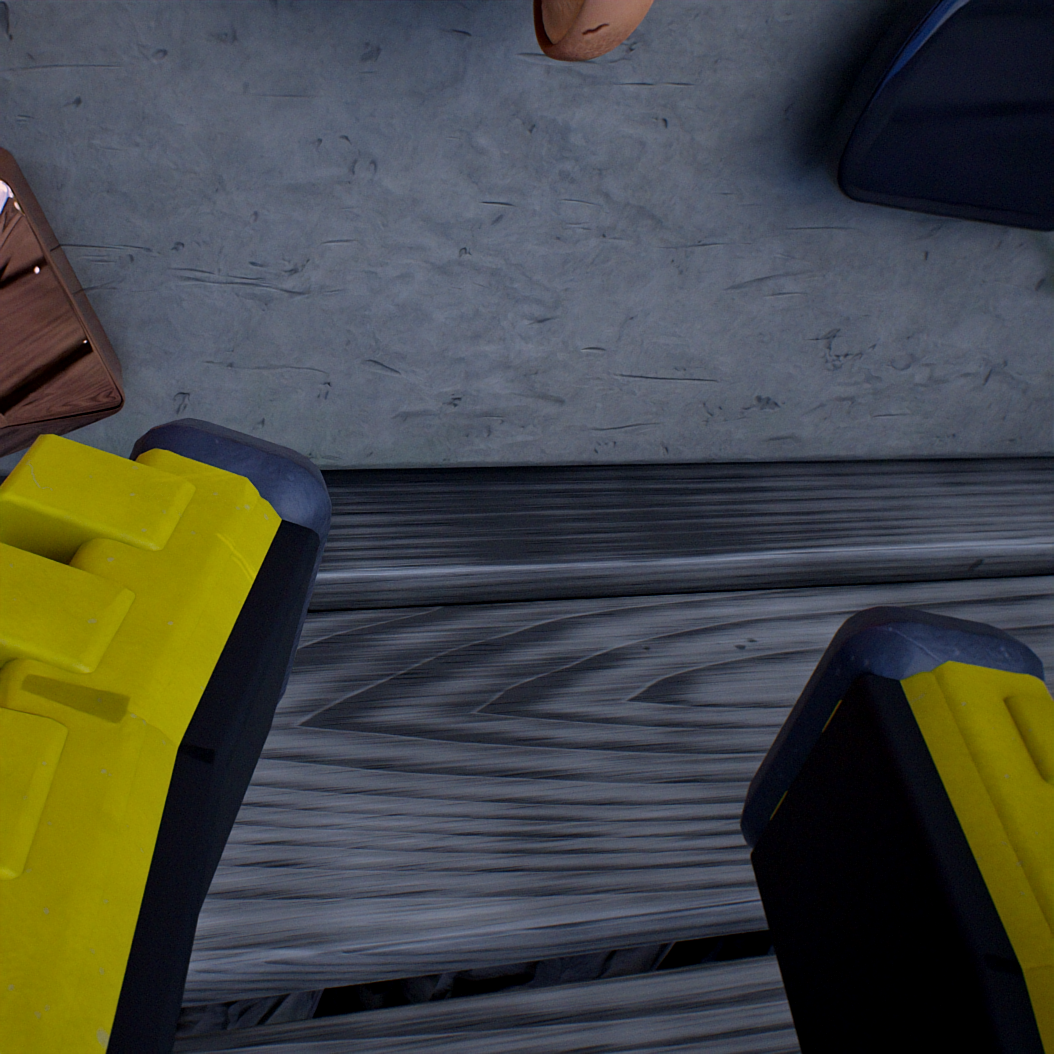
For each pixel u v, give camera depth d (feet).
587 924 1.066
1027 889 0.242
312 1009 1.278
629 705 1.234
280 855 1.054
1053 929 0.235
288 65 1.032
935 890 0.245
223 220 1.112
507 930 1.046
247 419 1.265
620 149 1.154
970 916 0.238
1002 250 1.340
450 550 1.339
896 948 0.253
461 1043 0.970
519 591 1.368
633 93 1.119
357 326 1.219
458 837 1.097
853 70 1.154
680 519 1.439
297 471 0.292
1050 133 1.170
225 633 0.257
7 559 0.252
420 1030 0.972
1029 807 0.256
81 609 0.245
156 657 0.242
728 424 1.421
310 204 1.121
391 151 1.104
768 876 0.308
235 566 0.269
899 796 0.262
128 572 0.258
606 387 1.343
